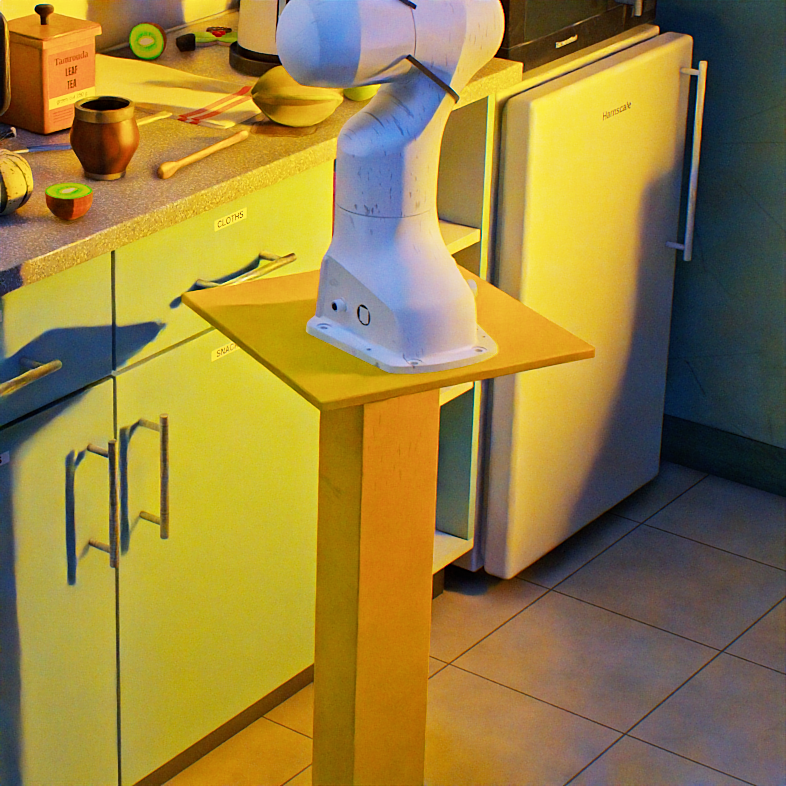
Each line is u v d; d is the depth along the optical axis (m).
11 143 2.924
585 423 3.640
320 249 2.992
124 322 2.702
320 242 2.988
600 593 3.605
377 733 2.634
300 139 2.924
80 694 2.800
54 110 2.947
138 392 2.755
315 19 2.320
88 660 2.798
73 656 2.772
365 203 2.413
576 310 3.529
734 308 3.882
